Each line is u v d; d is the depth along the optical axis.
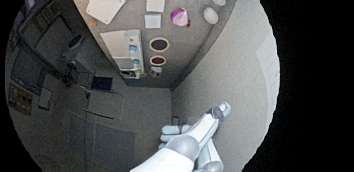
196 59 0.489
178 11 0.233
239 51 0.152
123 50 0.536
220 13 0.190
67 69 1.606
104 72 1.462
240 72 0.154
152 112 1.124
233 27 0.154
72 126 1.152
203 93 0.412
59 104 1.227
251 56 0.095
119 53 0.568
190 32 0.352
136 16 0.319
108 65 1.241
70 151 0.827
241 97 0.138
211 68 0.349
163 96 1.209
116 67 0.772
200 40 0.380
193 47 0.441
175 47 0.471
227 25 0.186
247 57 0.115
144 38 0.438
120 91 1.292
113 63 0.709
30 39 0.470
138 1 0.253
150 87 1.247
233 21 0.143
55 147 0.716
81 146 0.972
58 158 0.514
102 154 0.938
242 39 0.124
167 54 0.541
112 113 1.151
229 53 0.210
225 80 0.240
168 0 0.233
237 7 0.087
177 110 0.848
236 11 0.103
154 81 1.009
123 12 0.301
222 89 0.254
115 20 0.340
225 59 0.239
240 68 0.154
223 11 0.166
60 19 0.838
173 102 1.050
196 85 0.510
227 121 0.178
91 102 1.237
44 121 0.796
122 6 0.274
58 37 0.933
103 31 0.400
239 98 0.147
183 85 0.762
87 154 0.902
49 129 0.859
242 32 0.115
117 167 0.819
